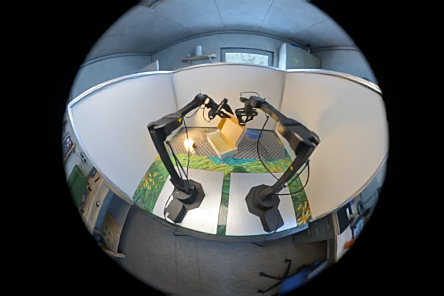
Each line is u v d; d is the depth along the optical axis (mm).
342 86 141
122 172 349
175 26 499
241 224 346
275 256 391
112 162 277
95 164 137
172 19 316
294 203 400
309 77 378
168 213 328
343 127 194
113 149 293
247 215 384
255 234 293
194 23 556
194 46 1104
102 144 206
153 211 348
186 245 567
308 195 397
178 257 396
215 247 591
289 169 236
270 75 735
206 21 555
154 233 576
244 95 909
